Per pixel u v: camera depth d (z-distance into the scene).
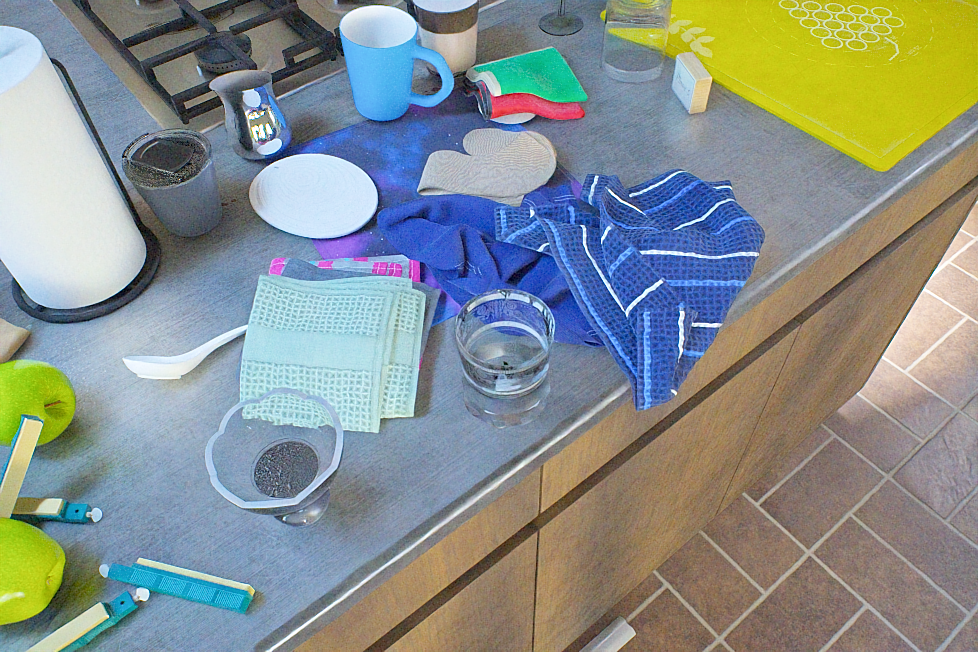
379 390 0.689
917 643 1.443
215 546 0.625
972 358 1.845
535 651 1.222
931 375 1.818
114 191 0.760
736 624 1.473
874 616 1.476
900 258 1.167
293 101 1.004
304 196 0.869
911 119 0.938
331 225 0.837
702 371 0.890
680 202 0.845
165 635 0.582
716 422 1.069
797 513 1.610
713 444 1.135
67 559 0.622
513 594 0.954
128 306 0.790
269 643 0.576
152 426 0.698
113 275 0.776
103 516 0.644
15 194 0.666
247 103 0.865
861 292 1.142
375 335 0.705
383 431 0.689
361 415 0.684
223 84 0.893
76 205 0.707
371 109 0.946
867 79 0.992
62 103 0.670
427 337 0.734
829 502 1.624
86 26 1.123
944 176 1.041
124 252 0.779
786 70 1.009
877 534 1.577
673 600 1.505
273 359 0.694
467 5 0.950
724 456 1.229
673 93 0.993
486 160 0.899
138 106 1.006
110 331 0.769
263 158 0.911
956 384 1.800
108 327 0.773
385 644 0.792
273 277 0.739
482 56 1.058
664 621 1.480
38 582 0.561
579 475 0.838
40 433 0.653
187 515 0.643
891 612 1.479
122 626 0.587
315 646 0.671
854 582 1.517
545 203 0.853
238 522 0.638
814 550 1.560
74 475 0.669
